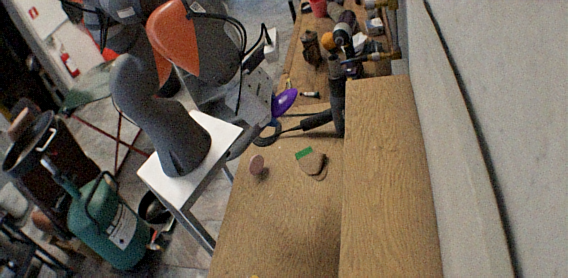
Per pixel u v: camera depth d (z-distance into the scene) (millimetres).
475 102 263
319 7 1639
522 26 149
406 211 389
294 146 1014
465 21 261
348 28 1011
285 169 961
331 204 829
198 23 532
